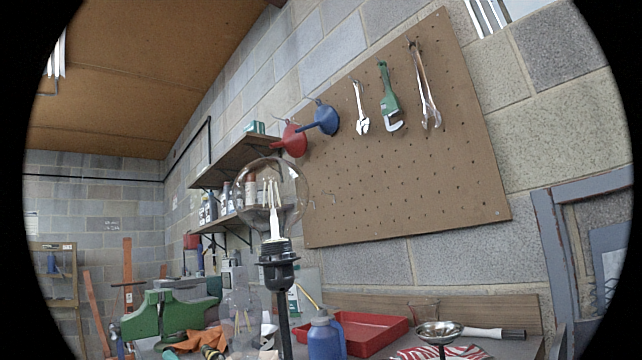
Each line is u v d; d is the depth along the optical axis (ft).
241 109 5.612
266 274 0.968
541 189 1.254
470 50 2.158
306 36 3.975
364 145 2.889
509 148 1.925
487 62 2.053
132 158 11.132
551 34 1.685
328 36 3.584
